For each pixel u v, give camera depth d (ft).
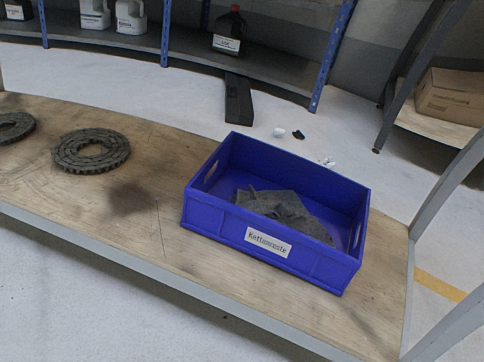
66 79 6.188
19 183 3.248
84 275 3.639
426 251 4.124
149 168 3.401
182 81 6.213
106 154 3.389
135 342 3.269
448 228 4.439
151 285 3.604
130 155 3.510
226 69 6.063
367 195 2.815
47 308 3.418
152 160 3.475
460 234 4.387
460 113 4.800
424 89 4.991
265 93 6.185
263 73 5.881
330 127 5.670
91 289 3.552
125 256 2.942
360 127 5.845
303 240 2.478
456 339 1.841
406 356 2.279
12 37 7.949
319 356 3.249
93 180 3.279
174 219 3.035
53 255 3.763
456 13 3.784
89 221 2.989
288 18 6.291
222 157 3.161
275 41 6.766
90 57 6.894
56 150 3.422
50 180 3.272
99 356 3.181
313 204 3.199
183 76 6.362
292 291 2.692
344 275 2.515
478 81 4.804
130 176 3.324
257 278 2.742
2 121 3.800
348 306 2.641
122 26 6.753
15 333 3.260
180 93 5.894
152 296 3.536
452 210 4.693
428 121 4.887
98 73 6.346
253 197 3.020
